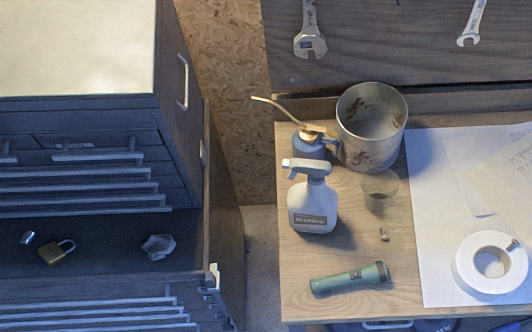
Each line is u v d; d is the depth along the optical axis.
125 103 1.064
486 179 1.587
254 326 2.329
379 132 1.631
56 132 1.139
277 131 1.635
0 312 1.641
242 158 2.141
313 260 1.511
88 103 1.059
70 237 1.448
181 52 1.317
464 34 1.279
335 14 1.282
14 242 1.443
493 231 1.481
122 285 1.484
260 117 1.908
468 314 1.480
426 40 1.372
